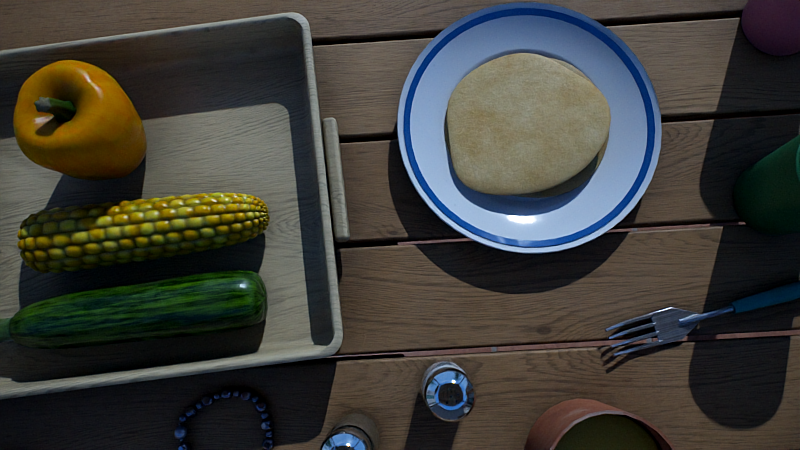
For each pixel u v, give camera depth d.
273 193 0.500
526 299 0.485
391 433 0.470
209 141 0.510
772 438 0.461
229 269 0.490
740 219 0.494
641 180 0.481
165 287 0.449
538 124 0.484
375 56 0.526
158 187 0.504
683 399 0.468
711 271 0.485
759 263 0.485
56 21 0.542
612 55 0.503
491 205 0.489
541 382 0.473
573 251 0.491
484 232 0.478
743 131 0.505
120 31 0.538
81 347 0.482
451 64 0.509
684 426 0.464
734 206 0.494
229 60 0.522
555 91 0.489
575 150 0.477
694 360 0.473
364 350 0.482
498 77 0.498
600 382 0.472
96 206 0.467
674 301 0.481
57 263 0.458
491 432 0.468
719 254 0.487
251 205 0.465
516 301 0.485
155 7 0.541
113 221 0.455
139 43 0.493
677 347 0.475
